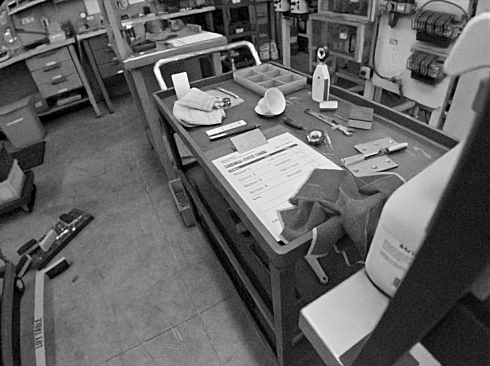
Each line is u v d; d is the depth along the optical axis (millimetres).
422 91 1480
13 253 1525
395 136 630
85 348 1080
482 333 109
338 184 497
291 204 479
